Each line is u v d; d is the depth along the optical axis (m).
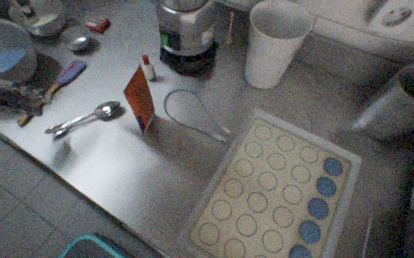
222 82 0.728
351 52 0.653
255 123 0.652
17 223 1.388
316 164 0.594
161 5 0.599
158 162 0.605
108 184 0.580
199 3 0.576
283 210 0.542
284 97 0.698
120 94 0.711
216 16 0.806
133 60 0.776
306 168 0.589
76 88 0.724
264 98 0.698
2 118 0.675
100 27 0.826
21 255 1.311
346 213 0.523
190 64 0.713
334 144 0.603
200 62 0.717
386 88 0.553
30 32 0.799
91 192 0.571
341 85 0.717
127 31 0.844
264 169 0.589
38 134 0.649
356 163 0.588
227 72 0.747
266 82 0.681
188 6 0.570
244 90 0.713
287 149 0.614
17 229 1.373
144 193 0.568
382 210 0.543
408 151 0.612
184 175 0.588
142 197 0.564
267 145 0.620
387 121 0.567
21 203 1.442
